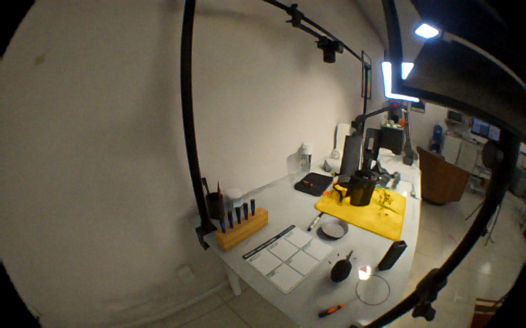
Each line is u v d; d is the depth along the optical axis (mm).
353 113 1676
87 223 363
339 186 906
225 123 683
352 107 1618
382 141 3529
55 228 254
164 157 545
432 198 1575
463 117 2432
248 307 828
